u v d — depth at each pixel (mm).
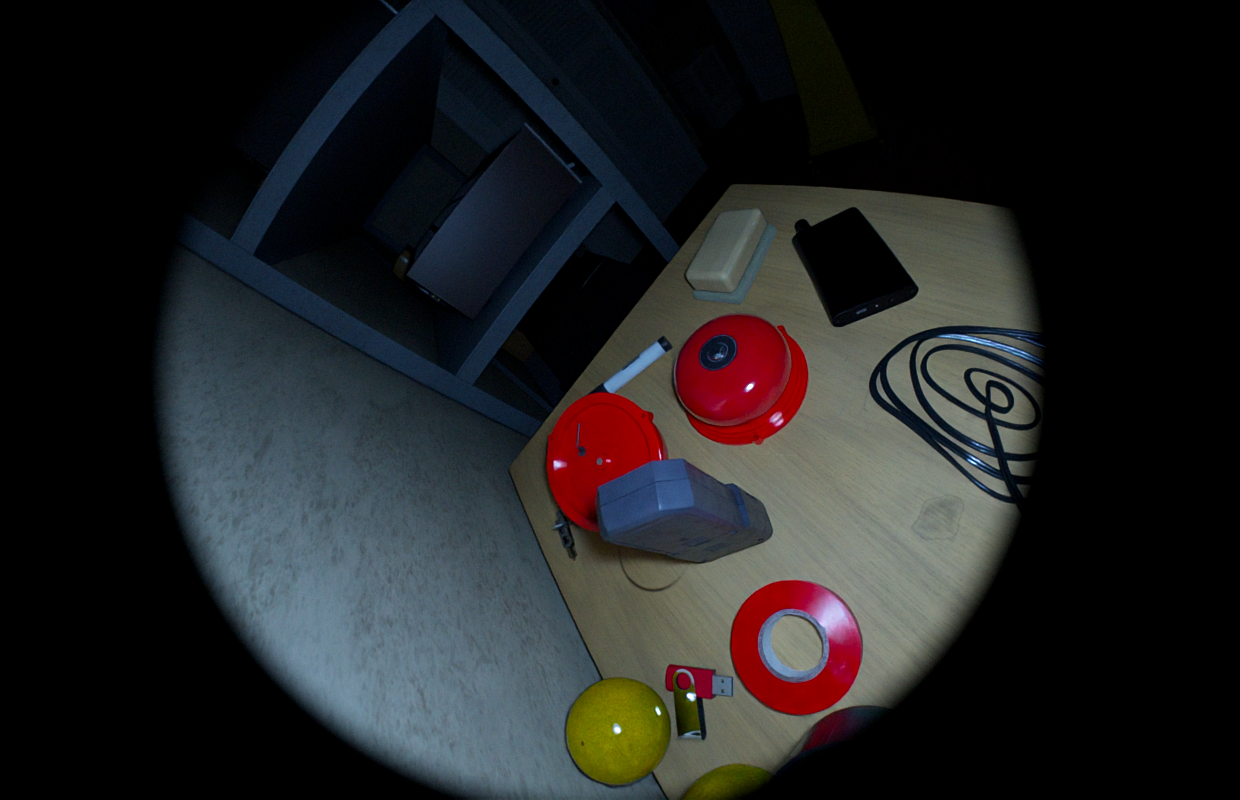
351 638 159
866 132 1119
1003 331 159
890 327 223
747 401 235
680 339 369
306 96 320
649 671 218
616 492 155
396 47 311
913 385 193
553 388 1023
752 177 1718
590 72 1508
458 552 291
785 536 210
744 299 334
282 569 162
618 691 179
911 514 165
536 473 421
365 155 623
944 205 223
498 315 522
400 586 217
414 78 526
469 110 1354
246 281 336
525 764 154
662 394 349
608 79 1558
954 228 211
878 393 207
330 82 326
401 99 558
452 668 187
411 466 351
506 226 527
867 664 141
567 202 578
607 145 1709
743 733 159
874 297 223
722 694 175
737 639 180
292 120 325
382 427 369
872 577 163
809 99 1137
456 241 501
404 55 403
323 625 154
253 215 315
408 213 1396
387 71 397
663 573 255
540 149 499
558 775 157
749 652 172
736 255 316
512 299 521
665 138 1838
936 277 210
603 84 1560
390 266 1041
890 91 1290
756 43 1660
